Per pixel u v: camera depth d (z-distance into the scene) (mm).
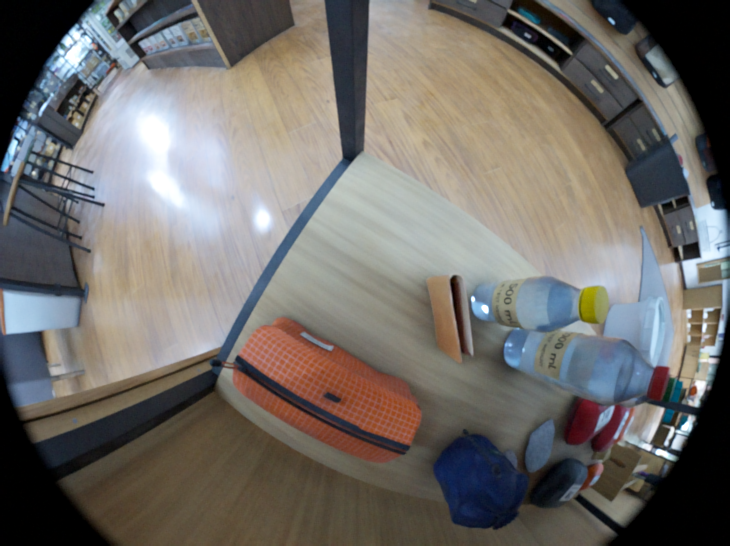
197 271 529
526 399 281
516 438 269
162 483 92
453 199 554
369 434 189
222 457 200
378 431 191
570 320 298
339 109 237
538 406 277
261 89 617
